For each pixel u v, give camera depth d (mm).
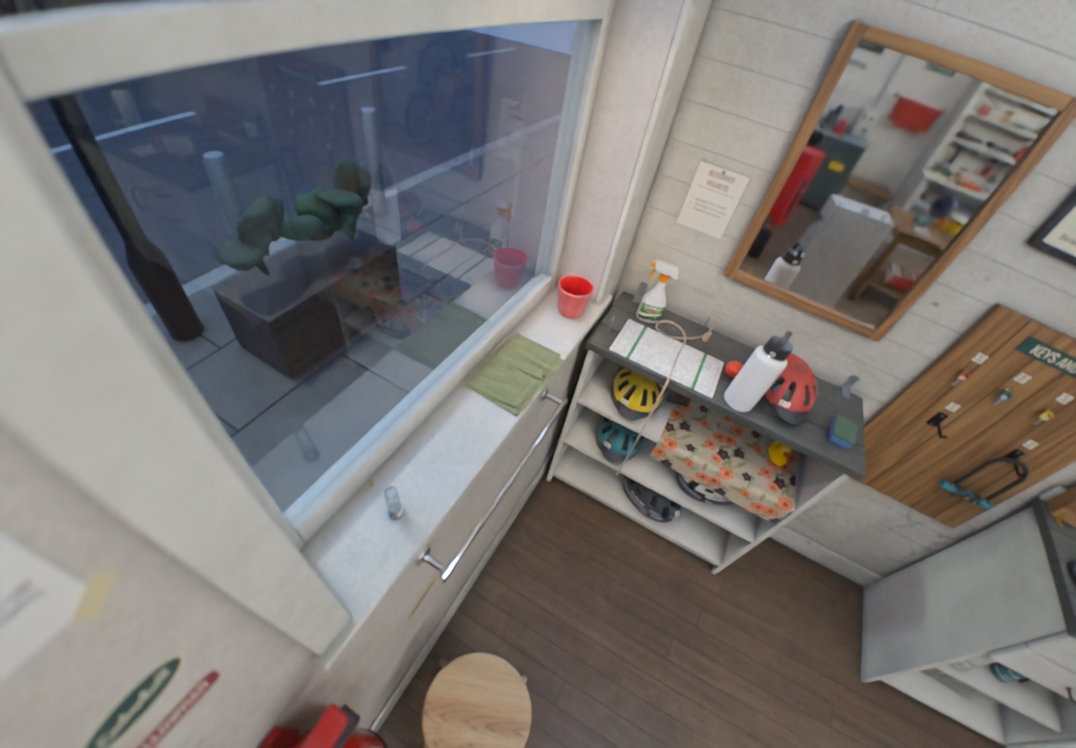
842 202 1083
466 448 927
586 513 1991
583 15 754
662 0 798
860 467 1167
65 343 185
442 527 972
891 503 1574
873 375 1326
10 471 196
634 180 1052
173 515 284
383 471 863
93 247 293
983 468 1246
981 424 1215
